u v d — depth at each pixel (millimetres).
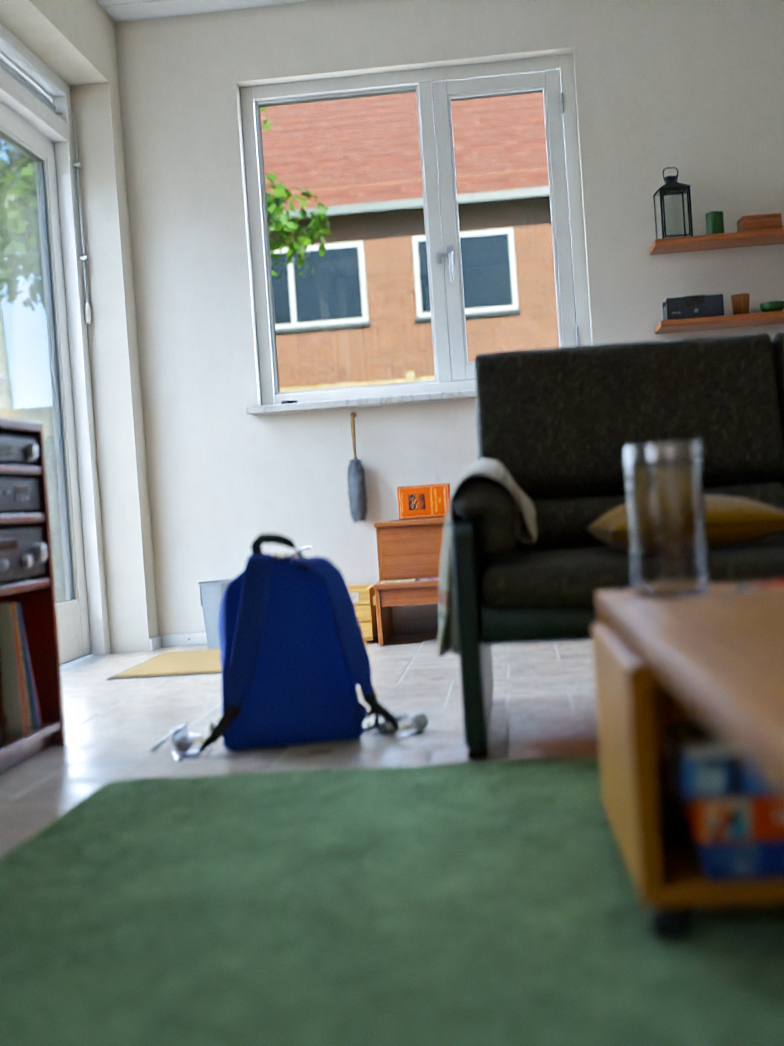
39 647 3075
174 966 1465
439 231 5184
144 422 5255
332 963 1449
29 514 2968
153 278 5236
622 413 3074
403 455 5152
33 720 2957
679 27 5001
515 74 5138
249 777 2499
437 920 1571
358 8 5124
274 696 2855
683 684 1110
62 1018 1344
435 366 5228
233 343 5209
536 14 5055
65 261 5044
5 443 2867
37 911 1715
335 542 5188
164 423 5246
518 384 3119
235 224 5196
